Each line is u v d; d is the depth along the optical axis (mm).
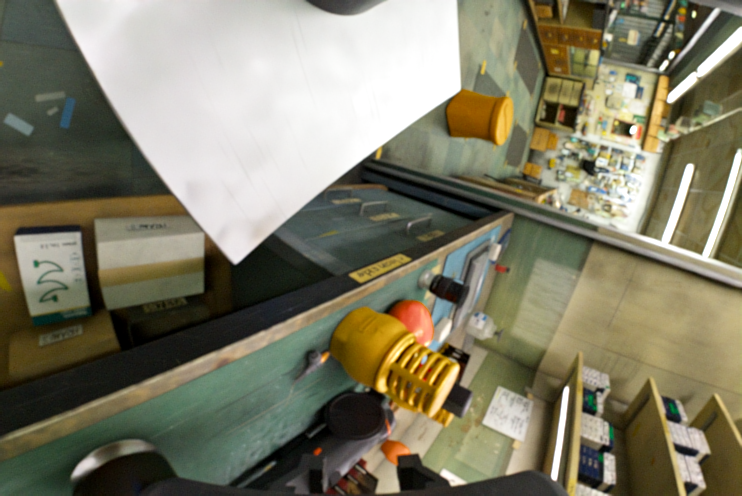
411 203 1067
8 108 214
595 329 951
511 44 2613
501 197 1081
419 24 281
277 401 211
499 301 1124
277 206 205
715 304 739
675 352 810
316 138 219
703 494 469
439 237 525
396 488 509
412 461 132
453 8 326
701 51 2485
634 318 881
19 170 258
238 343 165
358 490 310
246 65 147
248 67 148
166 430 115
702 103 3037
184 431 127
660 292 834
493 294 1134
